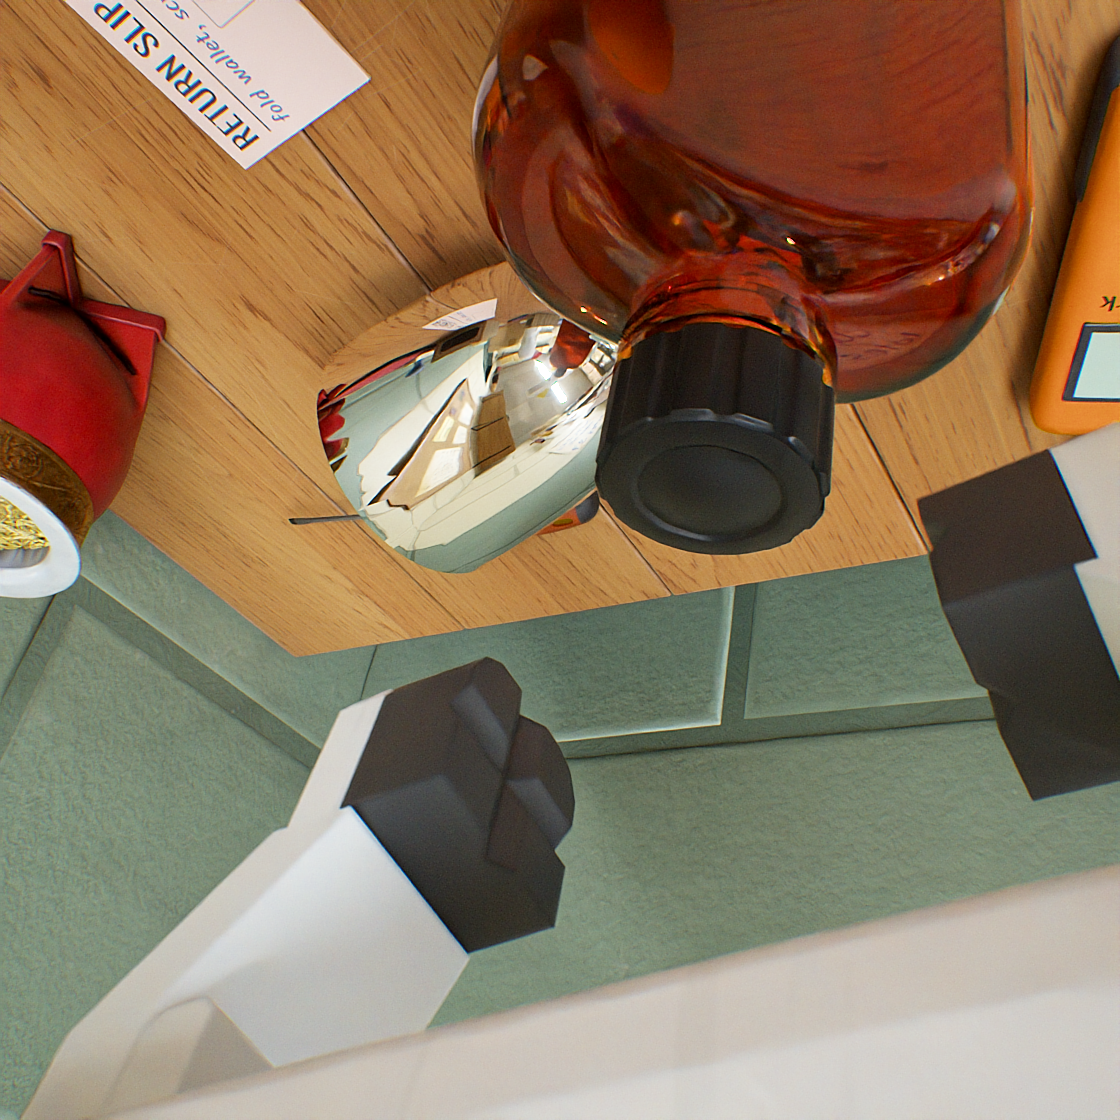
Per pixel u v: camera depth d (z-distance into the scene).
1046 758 0.082
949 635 0.556
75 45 0.381
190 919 0.089
